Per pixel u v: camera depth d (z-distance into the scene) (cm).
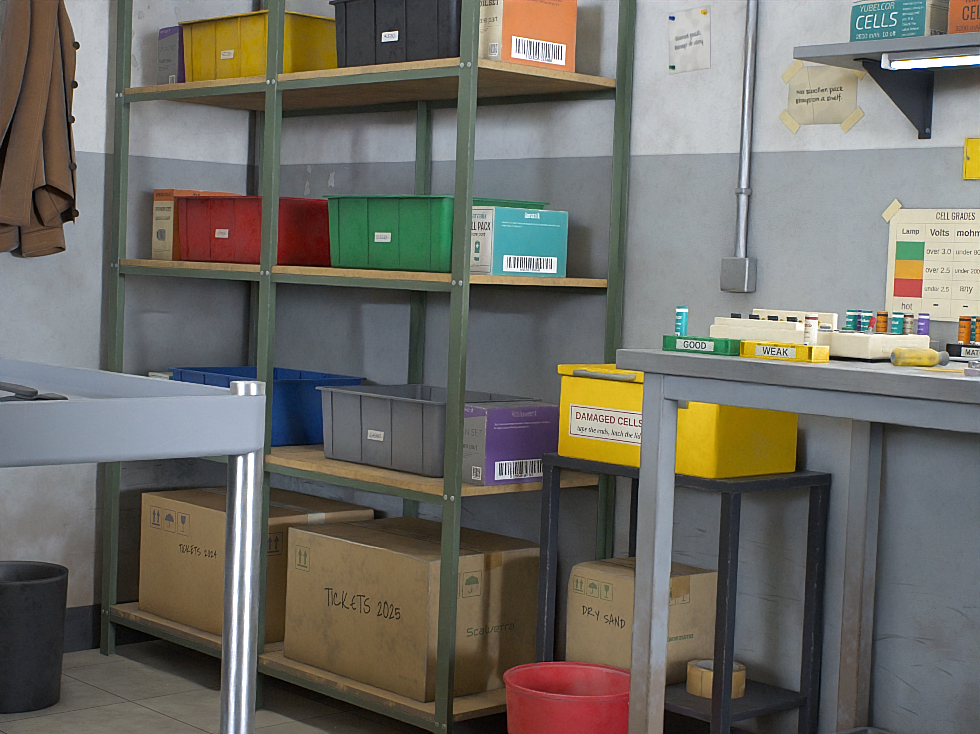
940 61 263.3
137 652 413.1
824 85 308.1
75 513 408.9
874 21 279.2
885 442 299.5
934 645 292.7
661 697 260.0
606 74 347.4
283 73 370.9
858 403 230.3
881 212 299.7
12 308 394.1
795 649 314.2
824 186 308.4
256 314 432.5
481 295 375.3
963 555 288.4
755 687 313.2
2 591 351.6
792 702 305.0
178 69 399.8
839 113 305.8
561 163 357.0
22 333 396.3
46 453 108.7
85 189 404.8
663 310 336.8
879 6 278.4
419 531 362.4
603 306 348.6
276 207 360.4
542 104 360.9
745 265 317.9
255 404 119.6
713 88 327.0
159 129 417.5
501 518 371.4
